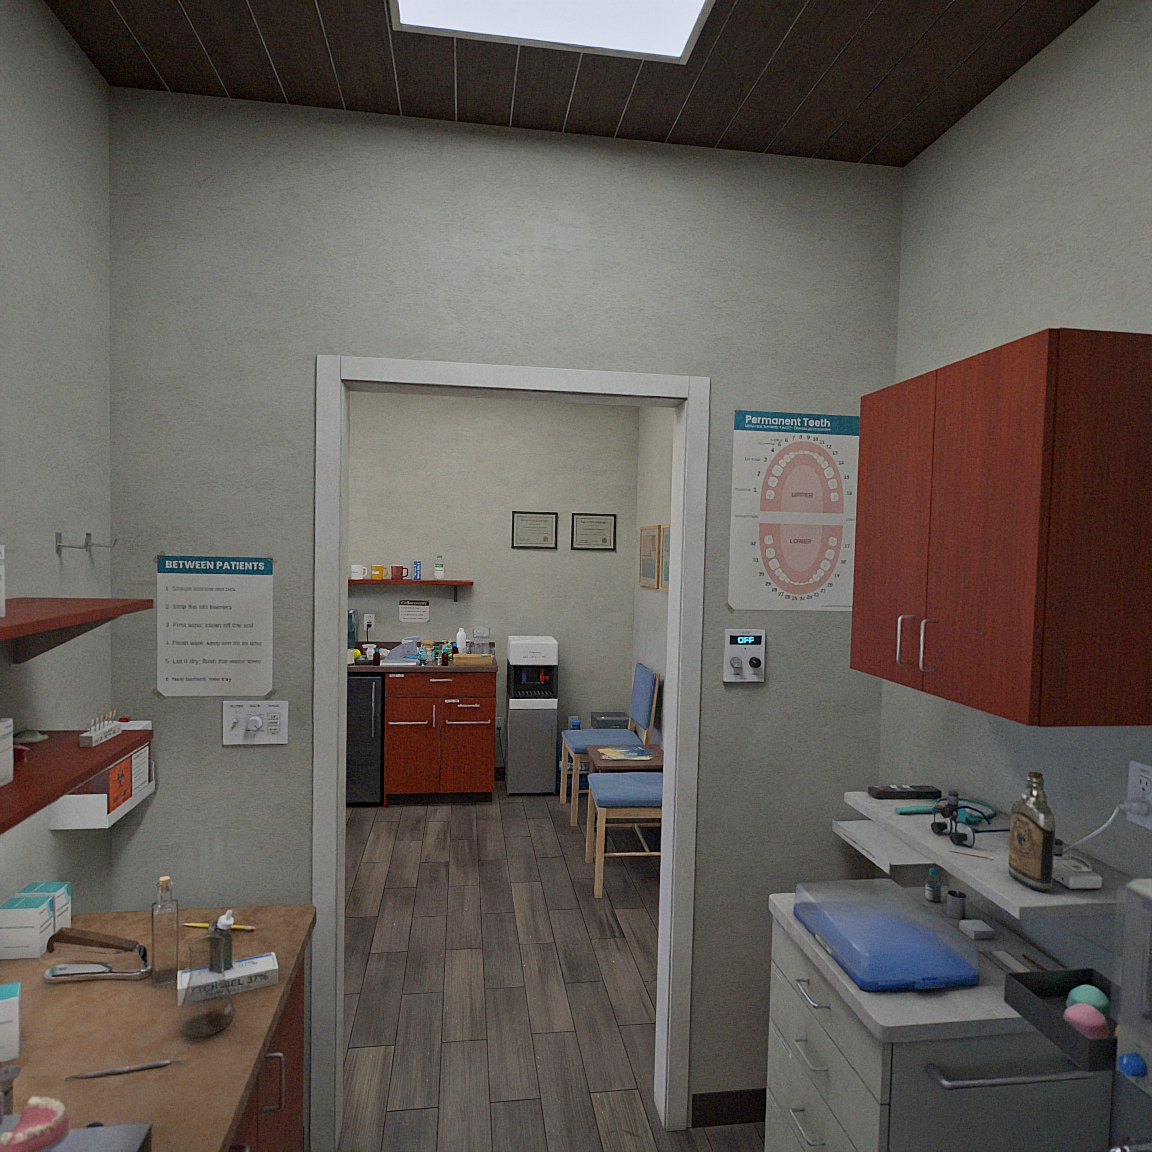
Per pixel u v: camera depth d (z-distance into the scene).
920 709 2.120
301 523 2.047
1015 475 1.336
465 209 2.069
